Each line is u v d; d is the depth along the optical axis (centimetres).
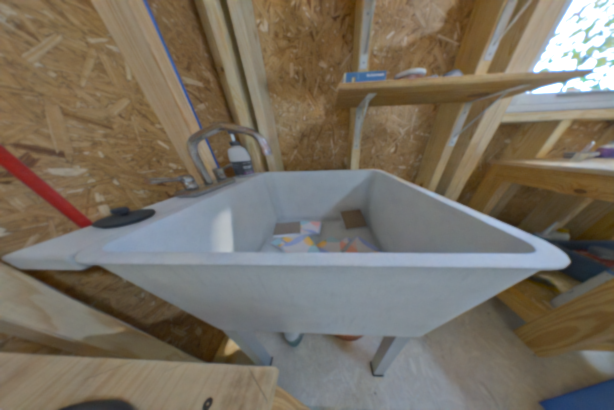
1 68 20.3
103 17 29.2
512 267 12.4
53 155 24.0
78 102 26.5
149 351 29.6
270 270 15.2
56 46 24.5
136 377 13.7
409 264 13.0
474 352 56.8
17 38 21.4
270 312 23.2
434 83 37.8
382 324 24.7
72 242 18.1
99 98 29.0
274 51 59.9
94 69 28.5
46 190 21.1
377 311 21.2
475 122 61.5
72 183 25.7
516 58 49.1
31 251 16.6
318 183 65.6
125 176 32.5
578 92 56.6
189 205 28.9
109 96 30.4
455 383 49.7
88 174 27.4
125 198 32.4
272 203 69.5
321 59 60.7
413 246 34.3
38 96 22.8
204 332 51.9
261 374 13.6
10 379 13.8
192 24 50.3
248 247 46.9
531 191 89.3
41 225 22.8
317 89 66.2
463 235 22.3
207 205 32.7
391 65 60.8
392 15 53.5
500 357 55.2
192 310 24.0
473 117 62.2
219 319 26.5
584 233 87.7
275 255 14.6
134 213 23.8
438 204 27.4
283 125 74.8
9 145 20.6
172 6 43.7
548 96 58.7
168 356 33.1
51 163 23.8
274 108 70.9
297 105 69.8
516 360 54.3
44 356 15.3
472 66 52.3
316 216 74.7
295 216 75.3
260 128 64.0
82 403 11.9
